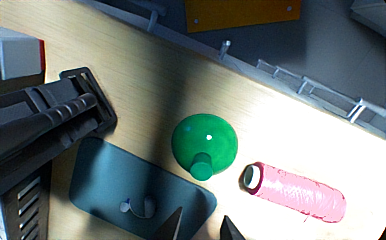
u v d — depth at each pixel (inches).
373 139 5.06
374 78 34.36
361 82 35.01
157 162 6.52
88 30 5.08
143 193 7.09
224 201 6.76
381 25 27.91
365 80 34.76
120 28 4.93
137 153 6.50
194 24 35.23
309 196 4.98
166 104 5.60
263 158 5.81
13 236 6.46
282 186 4.99
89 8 4.98
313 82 14.54
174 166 6.48
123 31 4.95
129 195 7.26
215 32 35.65
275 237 7.10
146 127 6.02
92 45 5.23
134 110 5.85
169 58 5.04
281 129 5.34
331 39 33.06
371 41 32.14
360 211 6.00
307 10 31.94
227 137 5.07
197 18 34.74
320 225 6.49
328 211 4.97
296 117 5.13
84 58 5.42
